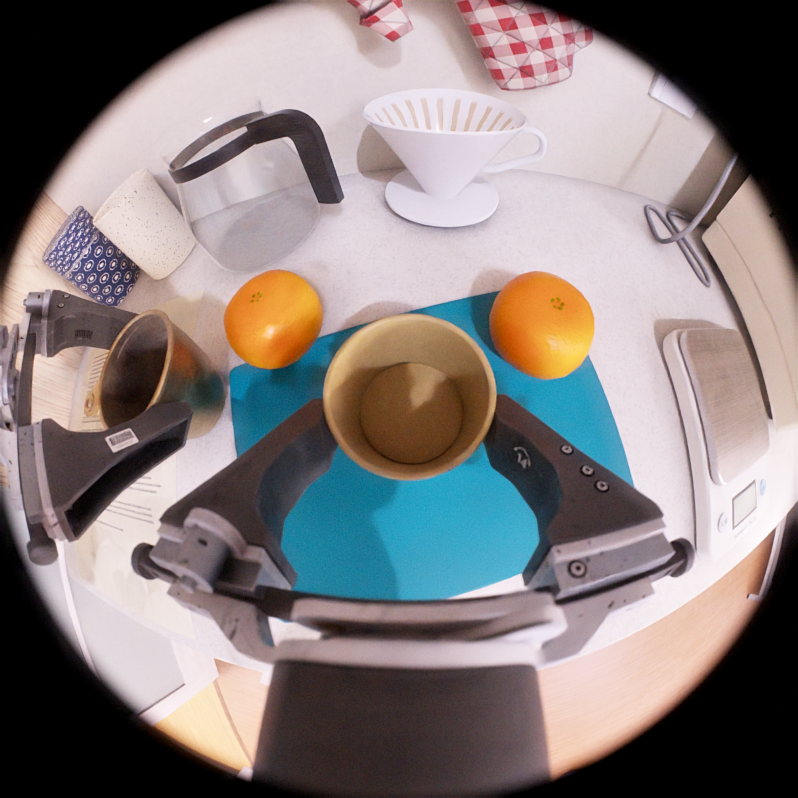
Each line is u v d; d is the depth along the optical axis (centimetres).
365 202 22.2
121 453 7.4
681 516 13.1
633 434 15.3
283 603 5.5
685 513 13.1
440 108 15.8
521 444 10.2
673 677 53.9
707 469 12.2
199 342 19.3
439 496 15.2
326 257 20.5
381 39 10.1
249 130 11.2
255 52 9.0
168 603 13.5
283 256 21.0
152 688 38.9
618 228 20.5
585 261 19.3
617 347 17.0
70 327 9.0
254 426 16.9
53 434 5.2
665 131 12.5
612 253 19.5
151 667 45.2
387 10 6.6
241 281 20.6
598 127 15.8
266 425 16.9
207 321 19.8
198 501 7.3
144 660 44.2
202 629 13.0
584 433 15.5
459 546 14.3
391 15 7.0
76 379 20.2
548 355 13.0
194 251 22.8
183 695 49.3
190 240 22.1
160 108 10.1
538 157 14.7
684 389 14.4
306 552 14.6
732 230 13.4
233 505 7.3
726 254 15.6
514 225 20.5
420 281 19.2
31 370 5.7
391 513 15.1
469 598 5.6
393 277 19.4
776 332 11.1
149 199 14.9
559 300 13.0
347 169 23.4
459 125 16.6
